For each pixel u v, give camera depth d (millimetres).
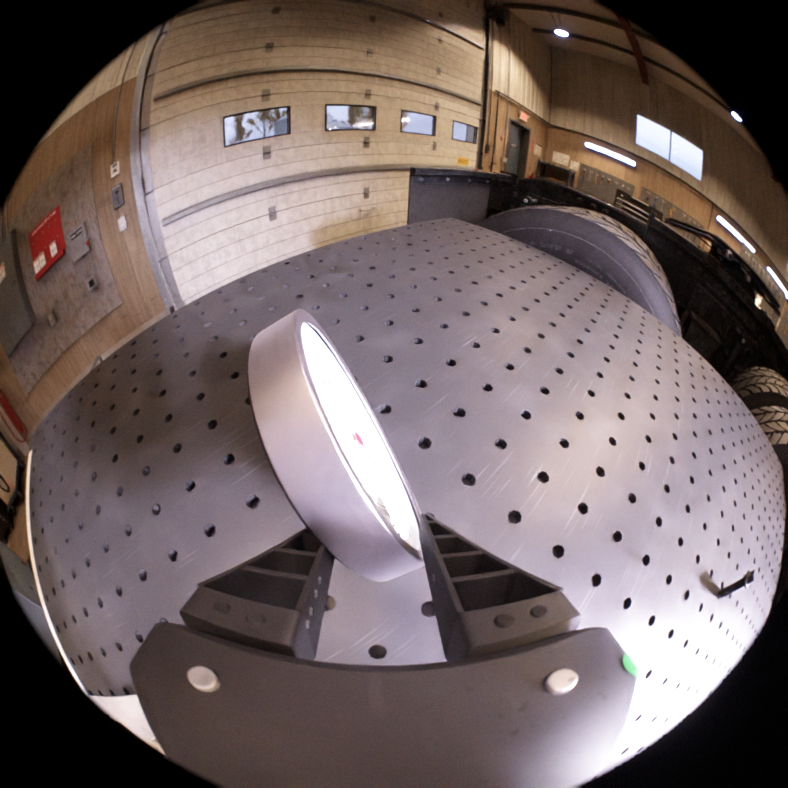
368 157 2318
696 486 200
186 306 426
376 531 86
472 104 2456
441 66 1736
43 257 507
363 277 472
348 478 82
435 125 2456
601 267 597
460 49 1546
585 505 212
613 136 2843
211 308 414
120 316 1521
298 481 82
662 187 2747
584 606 146
